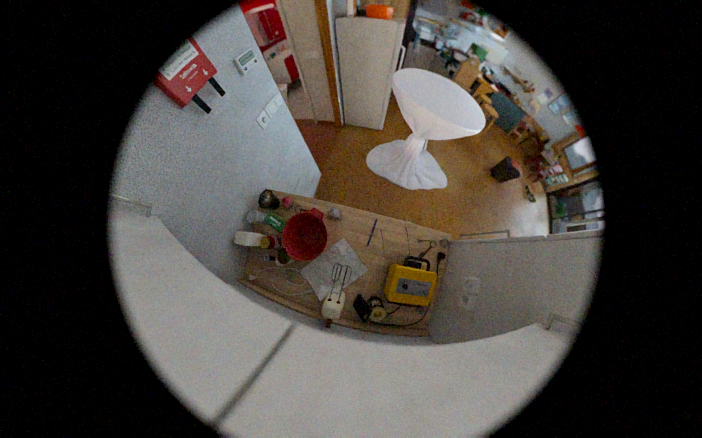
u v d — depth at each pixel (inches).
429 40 39.54
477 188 64.46
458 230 61.19
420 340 19.72
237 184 19.37
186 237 10.69
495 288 11.64
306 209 26.87
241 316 3.71
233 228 20.71
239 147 16.87
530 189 65.24
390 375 2.94
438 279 24.66
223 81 7.64
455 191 64.12
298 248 23.92
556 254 4.39
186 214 10.36
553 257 4.68
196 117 7.20
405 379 2.72
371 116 59.00
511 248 10.80
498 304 10.17
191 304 2.48
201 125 8.49
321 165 66.30
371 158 65.18
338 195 63.99
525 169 68.21
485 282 13.79
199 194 12.03
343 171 65.68
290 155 33.74
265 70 12.61
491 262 13.79
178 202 8.78
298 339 3.94
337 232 26.20
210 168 12.75
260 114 17.58
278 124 24.02
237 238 19.78
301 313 22.00
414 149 48.70
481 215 62.17
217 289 4.31
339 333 19.43
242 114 14.19
